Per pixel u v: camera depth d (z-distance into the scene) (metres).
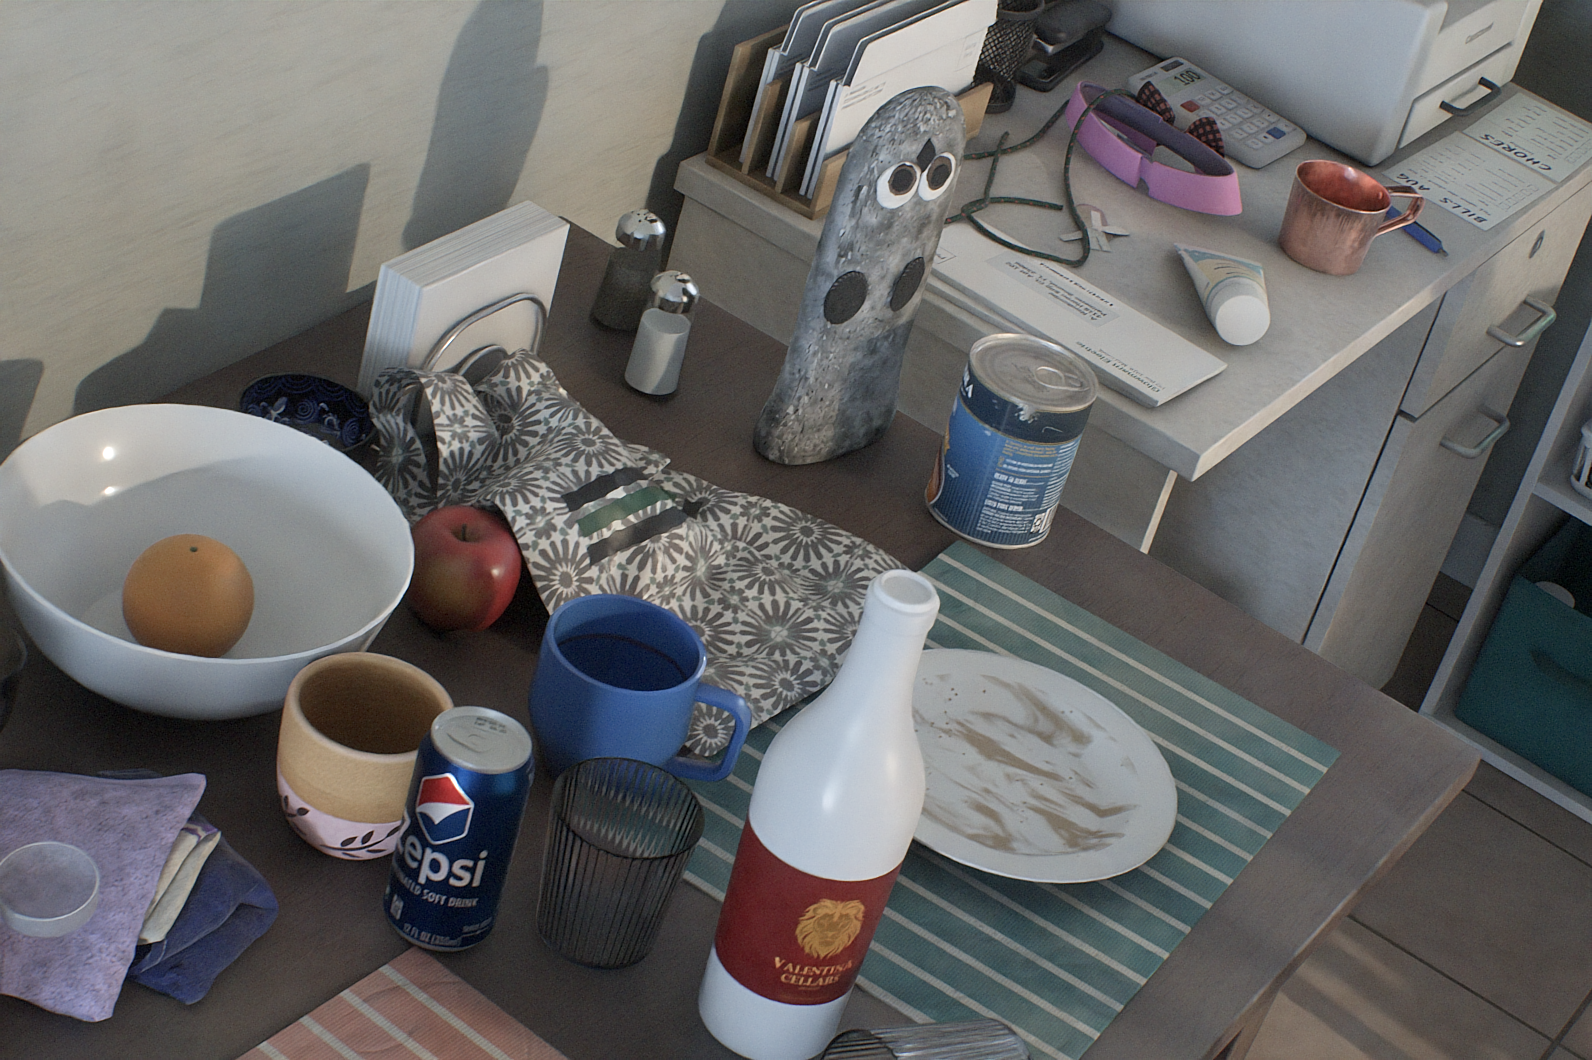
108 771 1.596
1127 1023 1.640
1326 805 1.851
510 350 1.967
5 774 1.525
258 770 1.636
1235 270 2.320
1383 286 2.466
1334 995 2.899
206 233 1.895
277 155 1.917
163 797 1.513
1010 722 1.830
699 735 1.741
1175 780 1.831
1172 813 1.769
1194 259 2.367
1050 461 1.965
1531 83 3.321
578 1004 1.549
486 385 1.912
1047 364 1.988
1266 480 2.813
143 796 1.512
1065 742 1.824
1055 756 1.813
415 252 1.872
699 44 2.310
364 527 1.726
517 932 1.582
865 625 1.425
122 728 1.635
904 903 1.675
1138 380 2.207
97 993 1.433
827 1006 1.529
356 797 1.547
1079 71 2.666
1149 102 2.528
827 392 1.993
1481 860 3.140
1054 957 1.668
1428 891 3.073
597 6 2.154
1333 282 2.448
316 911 1.556
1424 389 2.687
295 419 1.884
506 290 1.923
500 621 1.800
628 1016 1.551
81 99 1.719
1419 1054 2.855
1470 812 3.207
